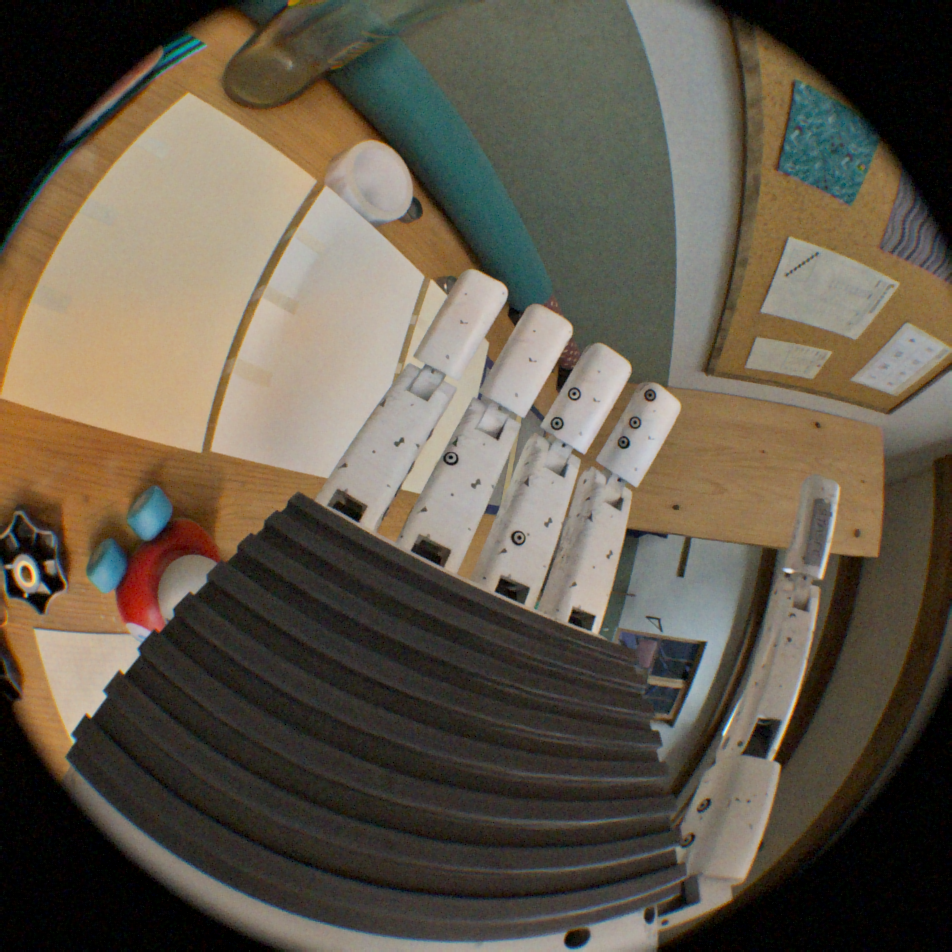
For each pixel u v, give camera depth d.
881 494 0.490
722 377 0.720
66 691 0.052
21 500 0.053
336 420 0.251
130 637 0.115
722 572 2.981
